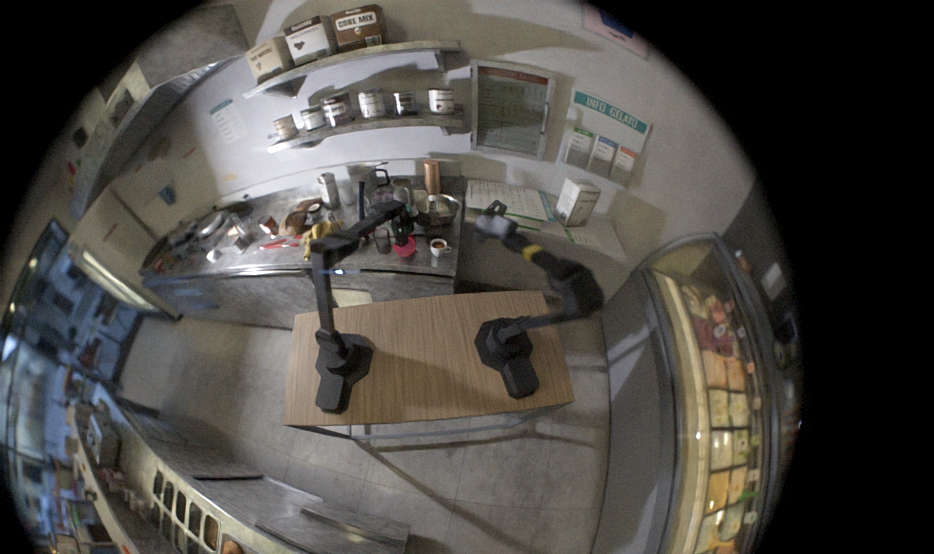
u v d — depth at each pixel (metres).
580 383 1.475
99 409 0.921
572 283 0.352
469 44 0.330
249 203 1.294
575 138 0.565
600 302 0.354
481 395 0.737
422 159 0.951
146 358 2.312
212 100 0.527
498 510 1.267
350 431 1.476
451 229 0.974
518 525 1.201
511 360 0.710
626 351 1.182
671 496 0.519
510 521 1.223
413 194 1.027
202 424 1.779
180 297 1.701
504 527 1.214
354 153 0.990
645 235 0.812
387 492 1.415
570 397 0.684
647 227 0.760
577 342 1.593
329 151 0.984
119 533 0.401
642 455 0.844
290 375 0.860
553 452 1.341
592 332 1.600
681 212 0.510
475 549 1.188
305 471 1.528
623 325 1.230
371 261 0.953
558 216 0.876
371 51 0.340
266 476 1.423
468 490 1.350
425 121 0.612
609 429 1.304
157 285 1.458
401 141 0.890
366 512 1.378
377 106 0.620
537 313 0.816
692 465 0.493
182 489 0.682
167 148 0.735
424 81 0.558
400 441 1.532
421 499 1.370
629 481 0.884
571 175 0.771
